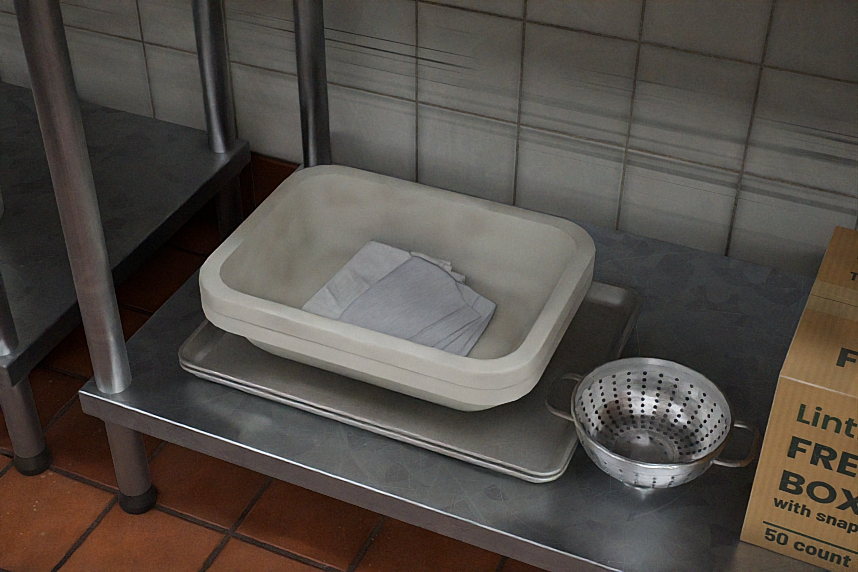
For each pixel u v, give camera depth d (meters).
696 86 1.514
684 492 1.258
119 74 1.904
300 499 1.516
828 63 1.429
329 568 1.430
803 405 1.080
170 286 1.861
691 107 1.533
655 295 1.521
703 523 1.225
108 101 1.948
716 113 1.524
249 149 1.823
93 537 1.467
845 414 1.066
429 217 1.485
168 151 1.793
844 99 1.446
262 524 1.484
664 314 1.491
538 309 1.431
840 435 1.081
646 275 1.554
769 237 1.593
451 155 1.729
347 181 1.513
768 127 1.506
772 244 1.597
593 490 1.260
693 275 1.555
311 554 1.447
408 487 1.263
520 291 1.459
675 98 1.535
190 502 1.512
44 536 1.468
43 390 1.674
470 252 1.480
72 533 1.472
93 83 1.939
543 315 1.290
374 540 1.464
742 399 1.370
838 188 1.514
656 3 1.474
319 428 1.332
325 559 1.441
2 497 1.517
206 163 1.766
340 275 1.439
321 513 1.498
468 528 1.232
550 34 1.556
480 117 1.672
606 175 1.642
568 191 1.682
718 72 1.492
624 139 1.599
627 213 1.663
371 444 1.312
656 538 1.209
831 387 1.061
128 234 1.624
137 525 1.482
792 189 1.540
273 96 1.802
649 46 1.510
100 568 1.429
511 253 1.458
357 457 1.297
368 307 1.373
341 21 1.677
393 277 1.413
